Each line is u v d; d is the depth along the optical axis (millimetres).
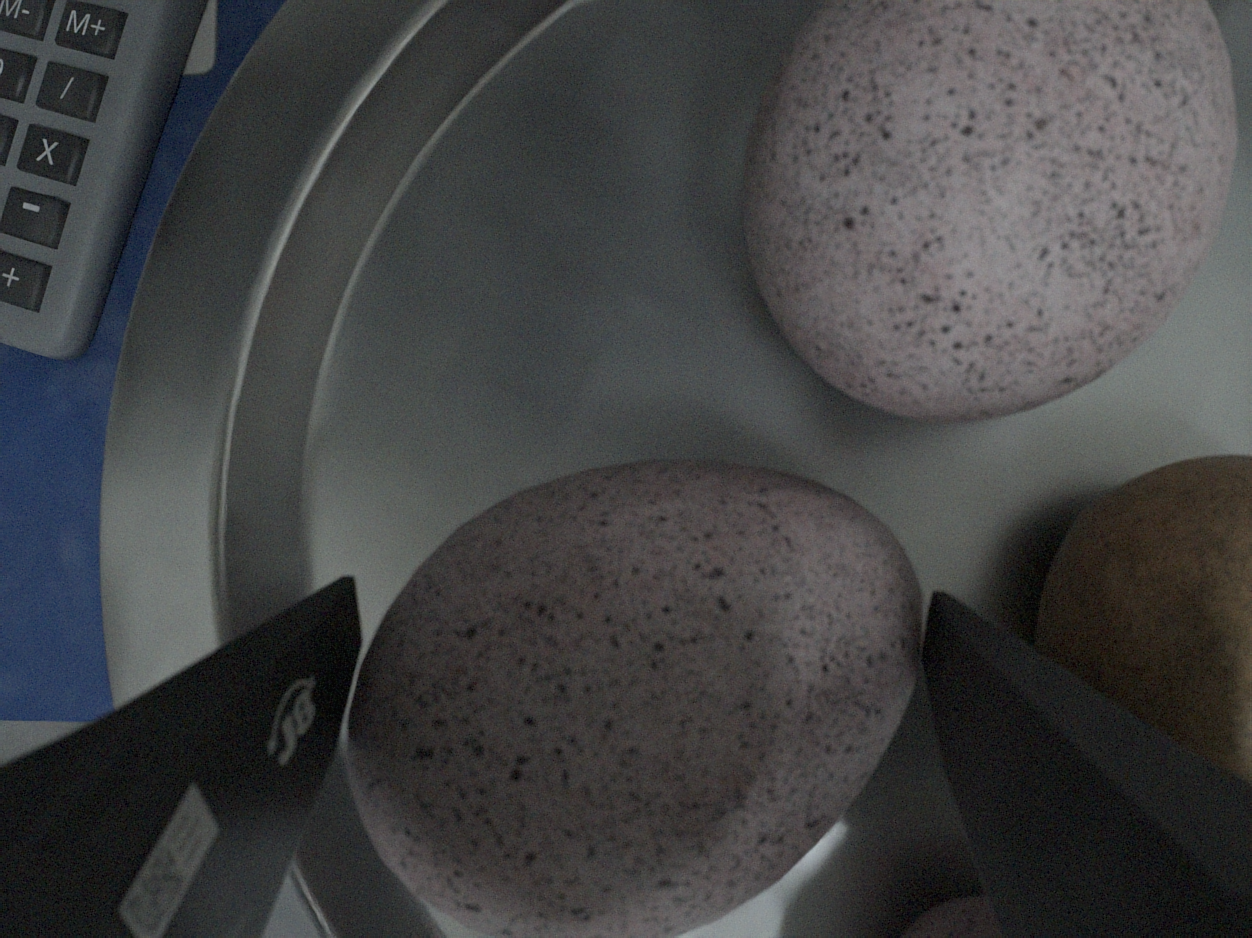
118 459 155
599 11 166
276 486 160
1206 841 75
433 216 166
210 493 152
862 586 117
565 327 163
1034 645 153
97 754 84
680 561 108
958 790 112
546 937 109
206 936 92
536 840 101
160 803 83
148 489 154
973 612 117
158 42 251
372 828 113
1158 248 104
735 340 161
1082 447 155
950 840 153
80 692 257
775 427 159
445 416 164
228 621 151
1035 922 96
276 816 104
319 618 112
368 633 163
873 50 106
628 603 104
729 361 160
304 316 161
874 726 116
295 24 157
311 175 154
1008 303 104
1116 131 99
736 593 108
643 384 161
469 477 163
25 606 260
